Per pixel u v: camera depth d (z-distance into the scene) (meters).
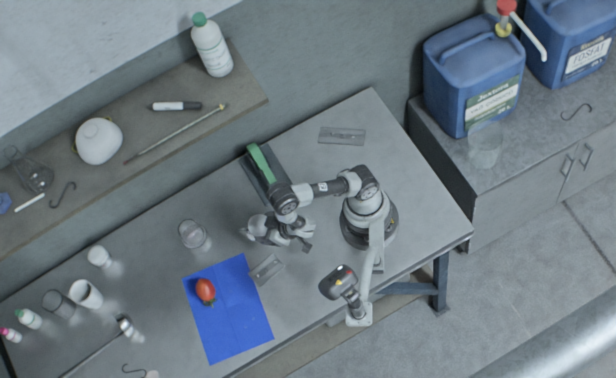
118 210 2.057
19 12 1.261
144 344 2.008
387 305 2.729
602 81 2.483
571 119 2.436
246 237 2.099
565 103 2.455
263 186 2.126
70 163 1.599
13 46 1.322
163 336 2.015
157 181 2.053
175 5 1.499
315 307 2.037
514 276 2.992
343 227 2.055
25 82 1.424
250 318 2.028
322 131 2.193
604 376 2.872
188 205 2.131
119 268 2.075
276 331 2.018
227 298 2.046
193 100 1.642
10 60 1.348
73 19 1.360
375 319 2.713
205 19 1.481
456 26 2.159
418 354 2.901
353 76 2.165
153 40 1.554
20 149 1.588
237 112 1.629
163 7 1.483
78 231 2.021
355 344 2.913
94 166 1.595
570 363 0.324
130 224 2.116
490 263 3.009
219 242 2.095
